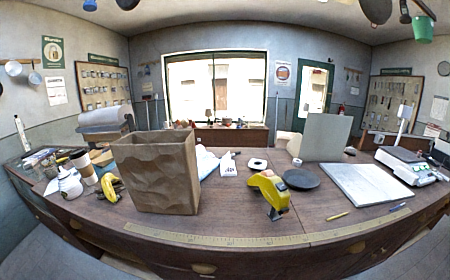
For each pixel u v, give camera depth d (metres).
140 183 0.315
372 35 1.497
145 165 0.292
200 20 2.133
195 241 0.288
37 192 0.334
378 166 0.535
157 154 0.281
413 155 0.412
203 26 2.236
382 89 1.920
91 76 1.654
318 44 2.165
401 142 0.668
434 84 0.733
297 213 0.354
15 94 0.565
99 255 0.699
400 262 0.463
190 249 0.274
